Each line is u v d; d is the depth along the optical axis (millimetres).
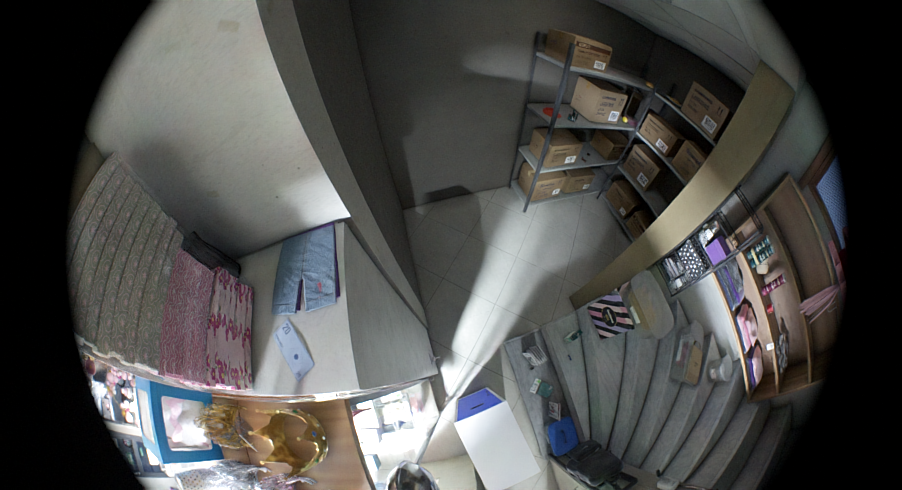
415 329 1340
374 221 875
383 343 613
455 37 1220
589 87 1552
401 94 1543
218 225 377
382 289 809
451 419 1604
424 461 1384
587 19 1085
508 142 2313
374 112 1603
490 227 2610
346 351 389
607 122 1784
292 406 365
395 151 2021
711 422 406
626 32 1133
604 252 2418
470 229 2599
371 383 418
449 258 2412
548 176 2419
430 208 2769
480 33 1220
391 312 845
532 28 1207
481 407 1054
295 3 192
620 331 1195
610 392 1204
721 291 634
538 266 2346
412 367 888
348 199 570
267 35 149
